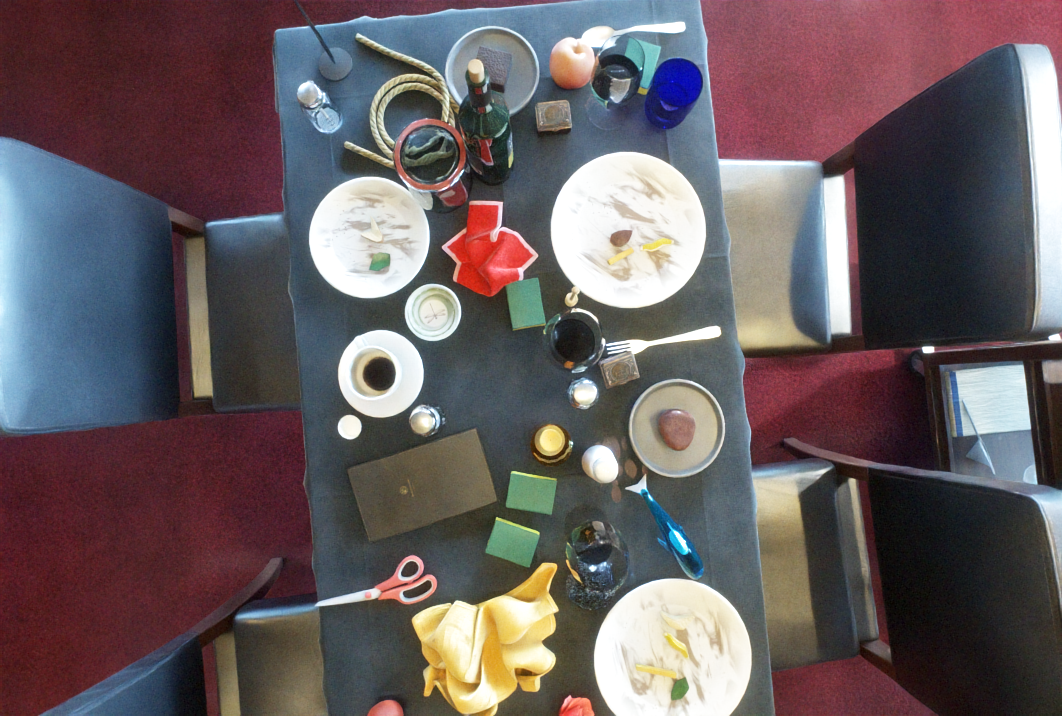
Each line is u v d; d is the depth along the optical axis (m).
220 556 1.731
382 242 0.991
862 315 1.182
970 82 0.906
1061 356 1.199
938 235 0.968
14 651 1.720
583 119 1.014
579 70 0.951
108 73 1.783
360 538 0.989
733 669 0.965
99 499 1.736
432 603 0.985
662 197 0.999
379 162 1.005
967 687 0.961
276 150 1.774
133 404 1.045
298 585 1.728
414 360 0.984
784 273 1.279
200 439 1.743
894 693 1.717
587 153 1.012
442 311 0.994
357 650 0.982
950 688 0.999
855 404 1.747
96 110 1.778
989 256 0.880
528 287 0.980
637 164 0.992
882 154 1.097
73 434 1.743
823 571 1.255
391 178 1.010
